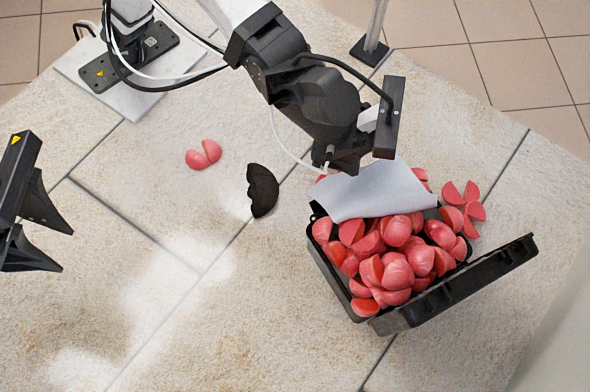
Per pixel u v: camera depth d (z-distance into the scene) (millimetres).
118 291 1036
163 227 1092
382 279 895
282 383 984
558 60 2281
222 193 1127
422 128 1212
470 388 994
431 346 1022
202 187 1130
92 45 1247
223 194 1126
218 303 1036
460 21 2339
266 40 804
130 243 1075
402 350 1017
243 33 795
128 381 972
